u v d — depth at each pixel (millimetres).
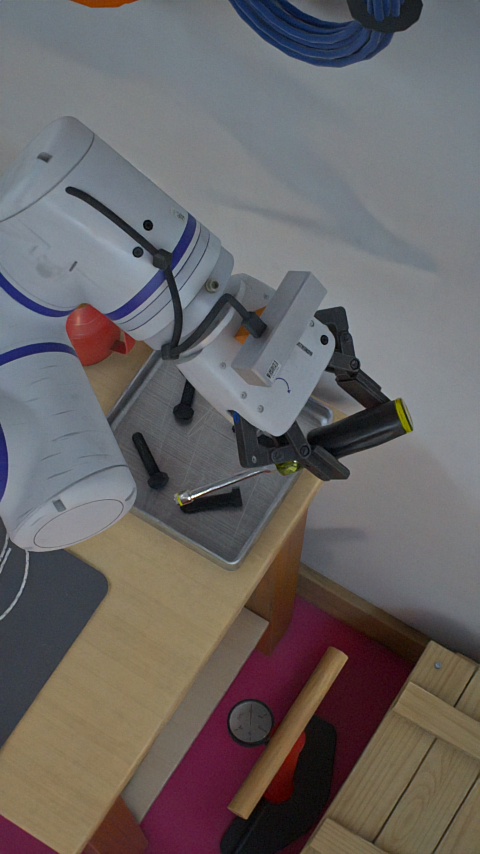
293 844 2081
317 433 1137
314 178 1186
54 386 1014
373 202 1165
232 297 995
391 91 1020
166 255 993
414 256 1200
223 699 2168
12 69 1323
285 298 1028
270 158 1199
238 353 1022
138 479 1451
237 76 1119
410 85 1001
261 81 1105
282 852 2077
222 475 1454
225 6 1045
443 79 973
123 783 1340
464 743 1835
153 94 1217
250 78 1111
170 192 1357
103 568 1418
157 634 1392
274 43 958
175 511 1438
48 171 967
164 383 1493
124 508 1034
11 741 1349
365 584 2048
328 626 2215
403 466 1600
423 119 1027
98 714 1360
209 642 1389
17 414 990
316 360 1102
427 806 1820
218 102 1169
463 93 973
